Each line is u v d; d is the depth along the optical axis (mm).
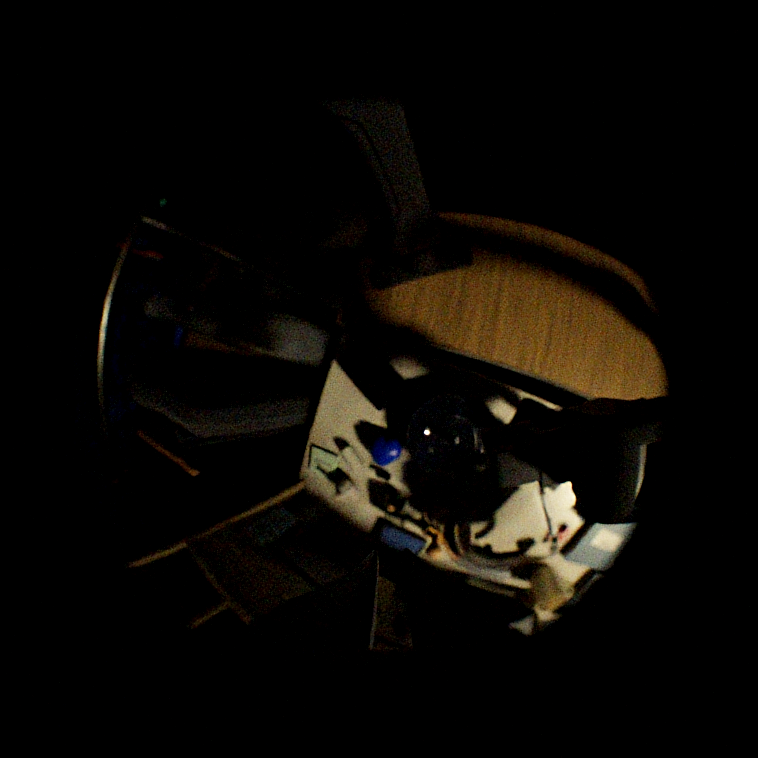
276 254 1899
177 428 358
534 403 205
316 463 448
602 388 185
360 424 408
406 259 282
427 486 346
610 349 173
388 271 341
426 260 275
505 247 250
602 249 544
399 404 372
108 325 164
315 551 411
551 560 210
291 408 453
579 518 199
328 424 444
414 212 155
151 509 1560
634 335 139
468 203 992
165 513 356
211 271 1323
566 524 210
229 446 512
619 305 151
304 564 360
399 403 372
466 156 590
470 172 694
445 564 319
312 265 1629
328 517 436
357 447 412
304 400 495
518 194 669
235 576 172
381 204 164
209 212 1716
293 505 457
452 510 266
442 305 309
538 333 240
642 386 134
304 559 375
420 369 354
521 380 950
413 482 358
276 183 1554
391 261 337
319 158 1132
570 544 195
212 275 1420
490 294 272
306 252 1658
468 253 273
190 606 126
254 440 607
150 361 321
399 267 331
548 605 135
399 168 96
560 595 133
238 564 194
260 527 270
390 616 247
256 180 1294
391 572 374
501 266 258
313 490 471
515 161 573
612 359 172
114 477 209
